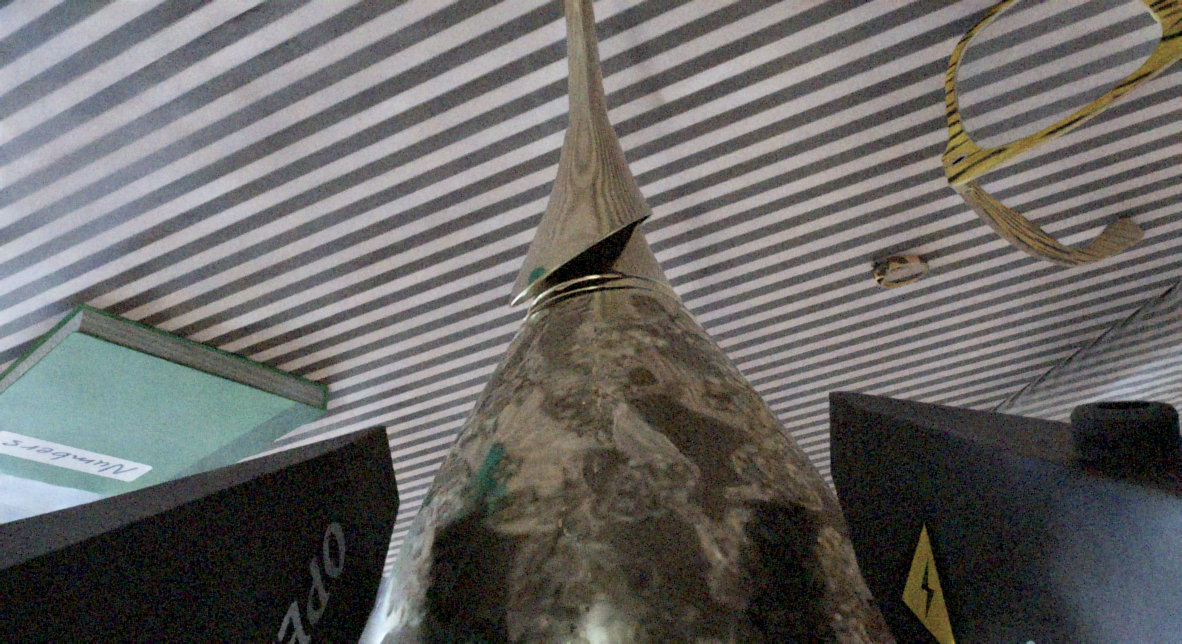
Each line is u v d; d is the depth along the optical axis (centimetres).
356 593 9.7
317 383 42.0
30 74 25.9
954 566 7.6
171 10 24.4
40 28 24.6
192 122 27.9
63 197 30.4
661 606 9.1
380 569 10.4
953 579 7.6
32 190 30.0
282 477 8.4
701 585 9.3
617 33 26.0
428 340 39.5
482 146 29.6
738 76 27.7
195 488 7.7
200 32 25.1
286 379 41.0
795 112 29.1
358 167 30.0
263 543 8.1
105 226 31.8
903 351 43.1
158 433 42.5
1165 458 5.8
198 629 7.2
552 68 27.0
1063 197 33.8
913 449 8.0
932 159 31.5
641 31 26.0
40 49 25.2
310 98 27.4
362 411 44.8
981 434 7.2
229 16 24.7
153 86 26.6
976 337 42.4
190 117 27.7
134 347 36.5
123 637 6.4
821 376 44.7
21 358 38.4
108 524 6.5
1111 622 5.5
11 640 5.5
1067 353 44.3
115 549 6.3
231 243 33.0
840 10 25.8
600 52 26.6
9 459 43.9
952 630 7.7
